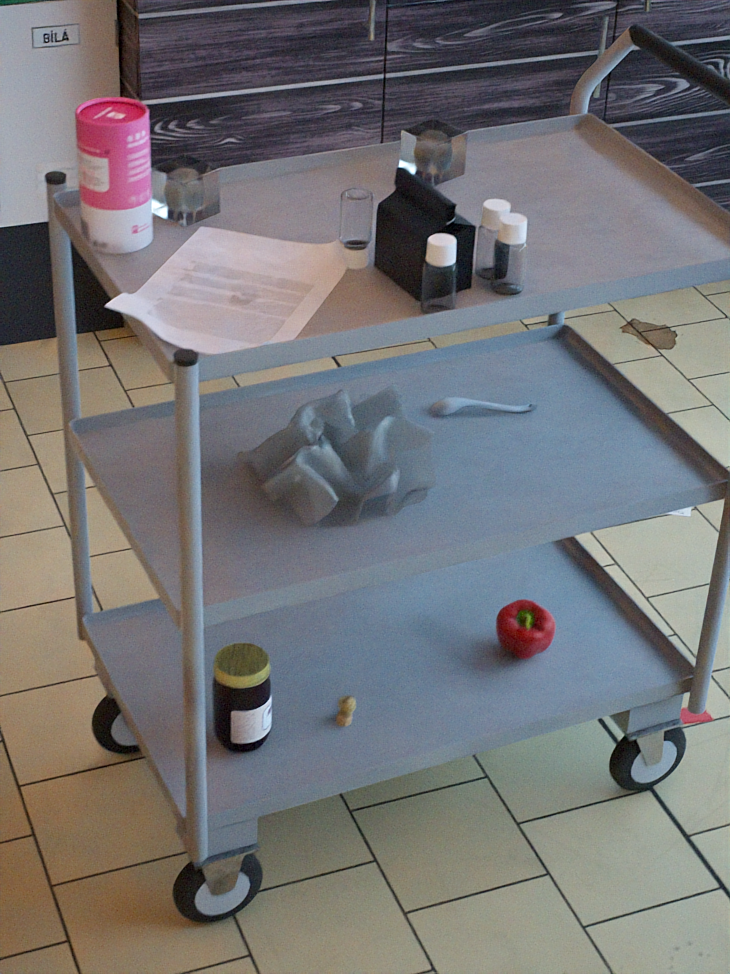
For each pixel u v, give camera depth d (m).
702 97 3.791
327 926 2.420
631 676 2.534
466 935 2.415
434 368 2.576
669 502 2.298
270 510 2.266
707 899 2.484
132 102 2.087
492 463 2.374
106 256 2.110
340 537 2.223
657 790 2.661
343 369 2.532
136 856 2.514
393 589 2.683
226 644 2.562
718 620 2.424
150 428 2.417
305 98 3.451
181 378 1.857
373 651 2.561
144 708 2.443
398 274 2.065
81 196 2.100
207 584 2.134
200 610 2.033
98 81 3.403
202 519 2.245
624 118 3.747
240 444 2.391
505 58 3.565
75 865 2.496
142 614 2.612
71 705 2.774
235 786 2.323
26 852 2.514
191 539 1.972
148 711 2.438
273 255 2.126
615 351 3.755
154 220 2.194
